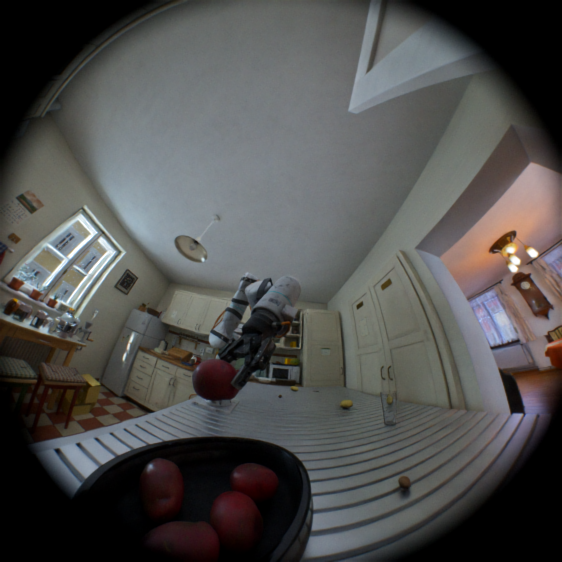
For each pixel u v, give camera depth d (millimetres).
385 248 1185
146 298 1988
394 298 917
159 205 1103
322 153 735
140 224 1302
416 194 734
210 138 652
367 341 1165
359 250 1483
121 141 475
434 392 388
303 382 1531
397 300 880
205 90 374
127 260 1504
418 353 585
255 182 972
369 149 637
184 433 215
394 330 852
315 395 908
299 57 246
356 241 1381
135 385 1015
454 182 405
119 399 805
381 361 898
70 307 639
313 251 1597
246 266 1963
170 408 318
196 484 77
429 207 635
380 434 256
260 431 332
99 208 870
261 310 316
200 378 152
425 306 627
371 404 562
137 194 943
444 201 507
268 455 167
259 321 279
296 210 1175
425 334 572
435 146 440
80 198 592
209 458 137
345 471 139
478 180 275
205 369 163
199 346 2003
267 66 294
